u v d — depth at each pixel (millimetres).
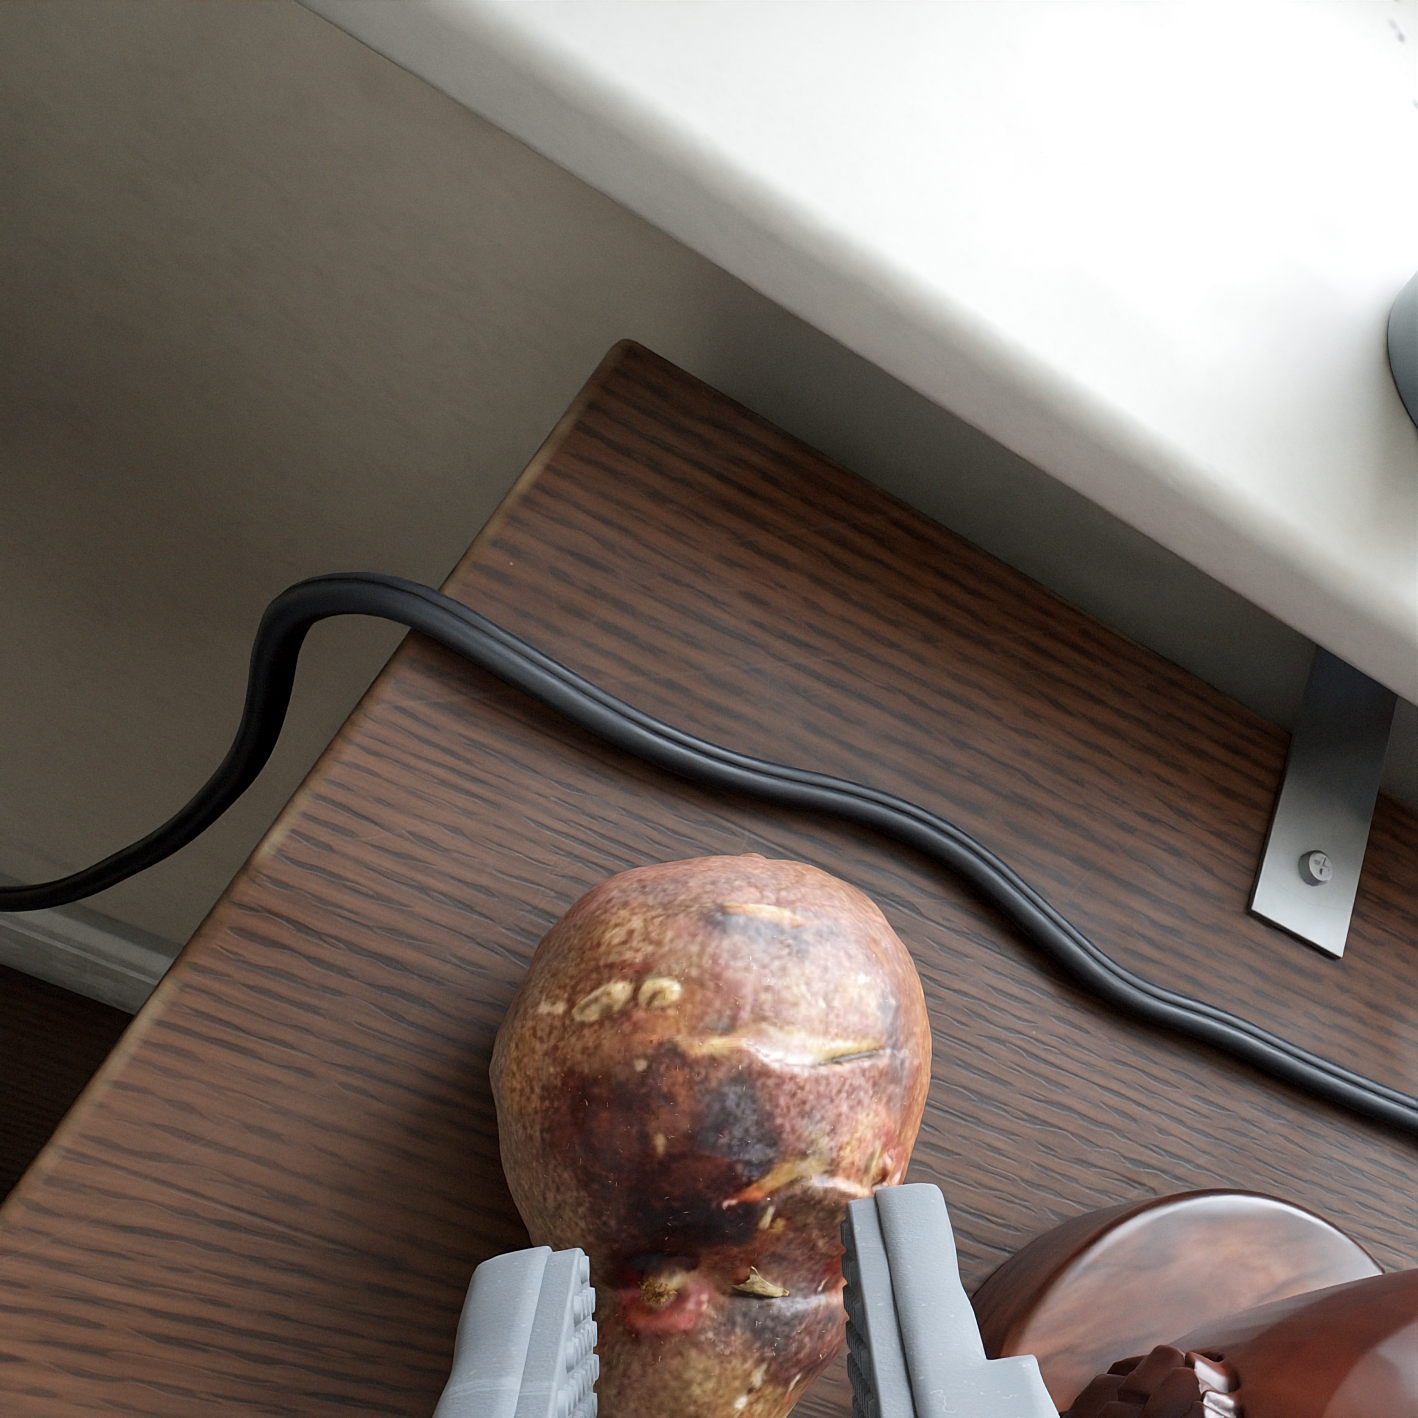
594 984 202
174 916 766
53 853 729
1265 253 308
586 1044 199
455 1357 158
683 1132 196
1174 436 273
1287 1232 261
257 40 292
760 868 222
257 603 477
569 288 328
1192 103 314
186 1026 207
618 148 240
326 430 392
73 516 459
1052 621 316
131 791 637
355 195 320
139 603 495
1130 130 299
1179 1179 283
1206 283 294
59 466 437
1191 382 281
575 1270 171
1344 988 322
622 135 238
